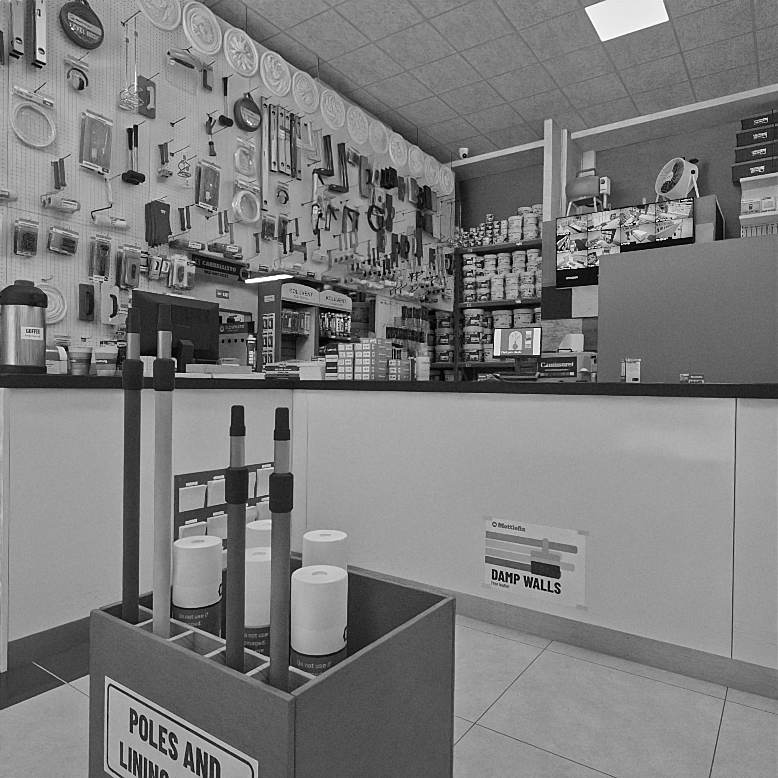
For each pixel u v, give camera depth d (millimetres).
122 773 1048
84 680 1925
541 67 5862
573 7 4930
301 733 830
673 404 2036
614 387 2122
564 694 1877
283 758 813
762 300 2519
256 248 4992
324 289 9750
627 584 2123
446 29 5257
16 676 1945
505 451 2401
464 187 8874
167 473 1047
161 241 4141
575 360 5904
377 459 2781
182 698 946
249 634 1082
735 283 2581
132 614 1105
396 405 2718
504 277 7910
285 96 5301
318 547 1227
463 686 1918
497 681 1954
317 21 5167
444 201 7767
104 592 2261
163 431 1042
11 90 3441
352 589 1359
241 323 5795
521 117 6948
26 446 2021
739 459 1921
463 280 8166
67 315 3727
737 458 1924
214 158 4659
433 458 2601
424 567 2627
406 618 1271
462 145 7782
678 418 2027
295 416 3095
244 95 4900
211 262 9885
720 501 1952
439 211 7660
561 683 1946
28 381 1996
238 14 5083
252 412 2874
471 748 1590
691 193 7077
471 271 8127
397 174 6829
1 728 1653
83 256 3806
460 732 1663
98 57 3869
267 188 5064
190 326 2965
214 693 900
